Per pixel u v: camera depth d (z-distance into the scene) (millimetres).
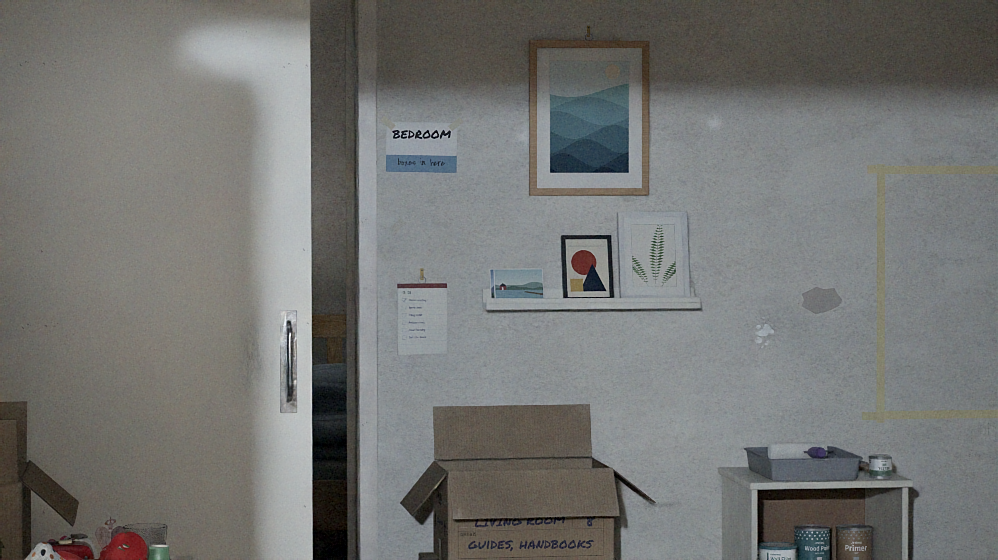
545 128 7351
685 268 7383
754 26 7440
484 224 7354
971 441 7569
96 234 5693
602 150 7376
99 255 5696
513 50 7349
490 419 7344
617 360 7419
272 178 5755
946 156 7530
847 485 7070
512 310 7373
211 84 5725
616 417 7424
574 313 7398
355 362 7371
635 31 7394
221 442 5755
